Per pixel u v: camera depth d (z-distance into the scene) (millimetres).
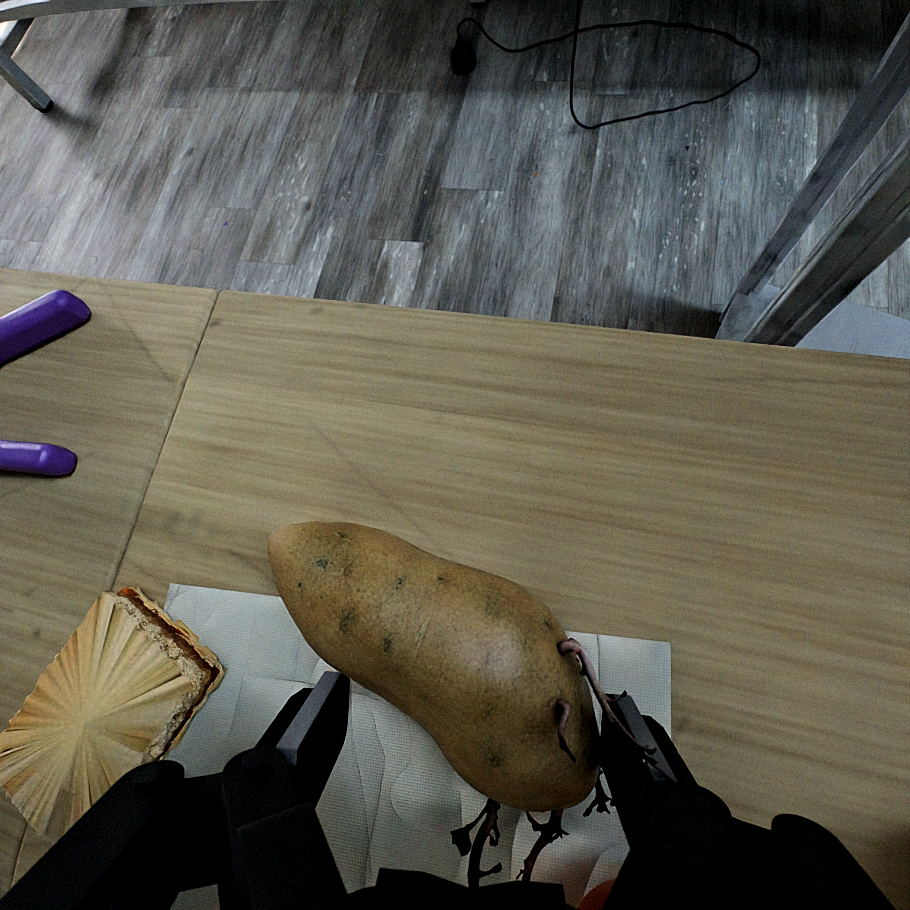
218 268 1363
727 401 186
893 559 163
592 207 1223
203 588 198
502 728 121
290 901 67
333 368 217
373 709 175
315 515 200
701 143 1223
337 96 1474
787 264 1100
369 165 1378
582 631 172
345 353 218
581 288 1166
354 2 1578
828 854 87
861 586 162
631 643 168
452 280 1229
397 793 167
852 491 170
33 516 222
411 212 1308
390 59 1481
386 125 1409
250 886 69
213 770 178
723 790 153
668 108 1268
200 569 201
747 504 175
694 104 1259
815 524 169
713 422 184
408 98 1425
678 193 1195
